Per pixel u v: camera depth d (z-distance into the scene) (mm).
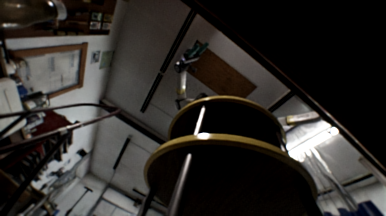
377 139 477
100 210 4877
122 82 2762
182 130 598
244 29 318
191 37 2065
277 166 291
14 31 986
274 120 483
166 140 3305
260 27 380
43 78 1507
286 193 337
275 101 2293
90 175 5508
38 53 1273
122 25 2168
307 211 256
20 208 2438
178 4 1871
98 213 4781
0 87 699
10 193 334
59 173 2517
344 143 2470
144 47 2290
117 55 2467
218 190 389
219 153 305
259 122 499
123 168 4704
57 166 2955
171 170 382
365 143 403
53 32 1281
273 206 381
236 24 316
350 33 341
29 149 1376
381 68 297
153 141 3547
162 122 3119
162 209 6057
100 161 4819
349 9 316
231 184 360
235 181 349
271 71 435
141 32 2170
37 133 1528
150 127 3289
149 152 3828
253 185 344
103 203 5081
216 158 316
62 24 1318
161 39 2167
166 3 1892
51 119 1727
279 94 2247
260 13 363
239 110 489
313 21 347
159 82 2534
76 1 1296
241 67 2148
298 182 306
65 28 1368
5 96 751
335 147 2556
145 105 2895
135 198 5890
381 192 2628
